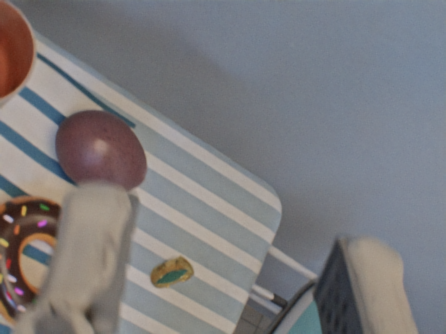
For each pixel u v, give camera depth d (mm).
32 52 532
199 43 808
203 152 677
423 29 621
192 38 805
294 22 698
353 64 715
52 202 576
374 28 651
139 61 906
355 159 882
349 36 678
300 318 697
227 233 680
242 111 903
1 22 557
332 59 724
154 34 833
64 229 129
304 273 746
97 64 964
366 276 136
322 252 1206
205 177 676
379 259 140
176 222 657
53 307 110
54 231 566
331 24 675
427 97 706
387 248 146
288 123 878
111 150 571
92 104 631
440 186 845
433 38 625
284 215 1138
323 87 776
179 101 954
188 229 662
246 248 687
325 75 754
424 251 1025
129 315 626
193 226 664
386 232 1026
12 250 549
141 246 639
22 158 598
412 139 785
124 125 588
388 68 694
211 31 776
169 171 660
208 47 807
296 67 765
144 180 647
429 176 837
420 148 793
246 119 917
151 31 829
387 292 134
